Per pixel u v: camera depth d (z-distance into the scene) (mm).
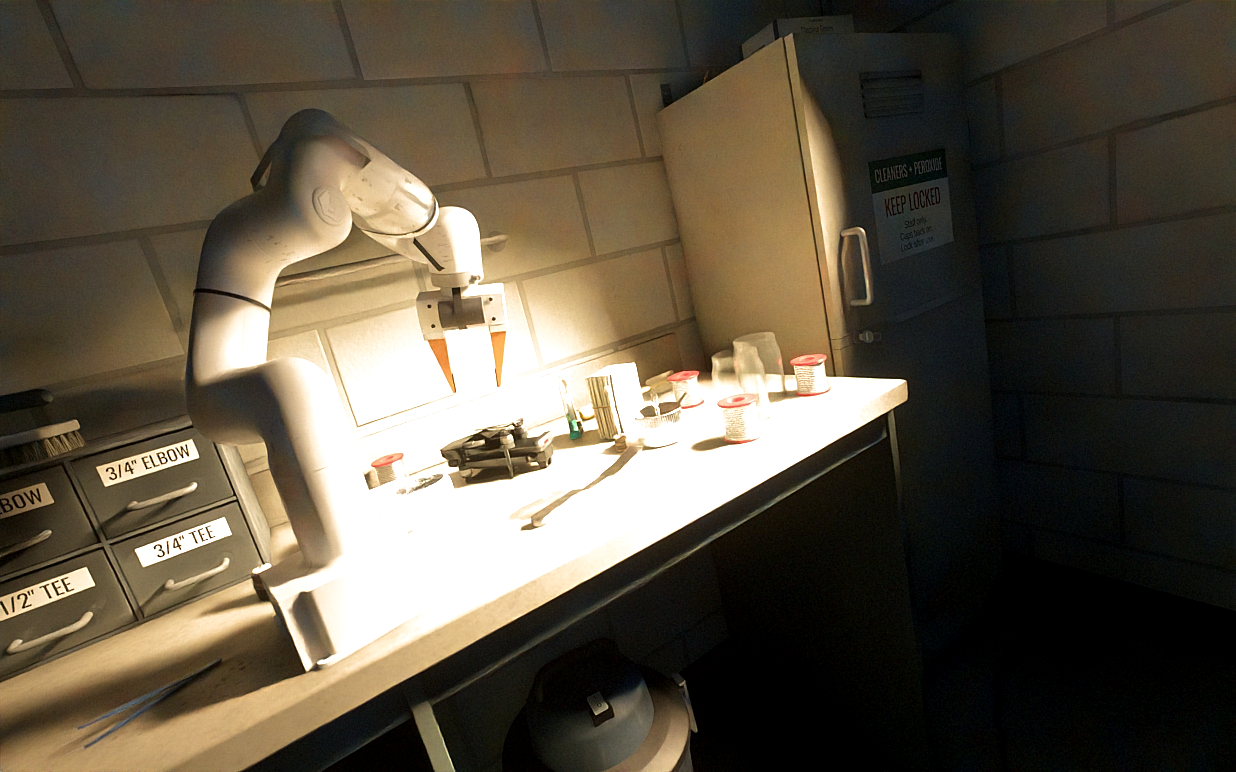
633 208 1336
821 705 1346
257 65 932
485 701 1227
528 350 1221
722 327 1369
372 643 538
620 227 1321
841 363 1118
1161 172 1157
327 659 520
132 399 878
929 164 1230
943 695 1359
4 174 790
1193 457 1255
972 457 1419
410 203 690
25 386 816
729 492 730
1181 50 1087
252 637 607
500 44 1142
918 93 1184
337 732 533
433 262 794
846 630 1196
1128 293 1258
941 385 1318
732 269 1282
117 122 847
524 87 1175
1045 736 1205
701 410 1038
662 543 723
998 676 1366
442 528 783
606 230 1302
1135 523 1381
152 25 861
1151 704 1220
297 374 522
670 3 1351
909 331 1233
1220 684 1229
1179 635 1369
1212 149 1092
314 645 521
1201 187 1119
